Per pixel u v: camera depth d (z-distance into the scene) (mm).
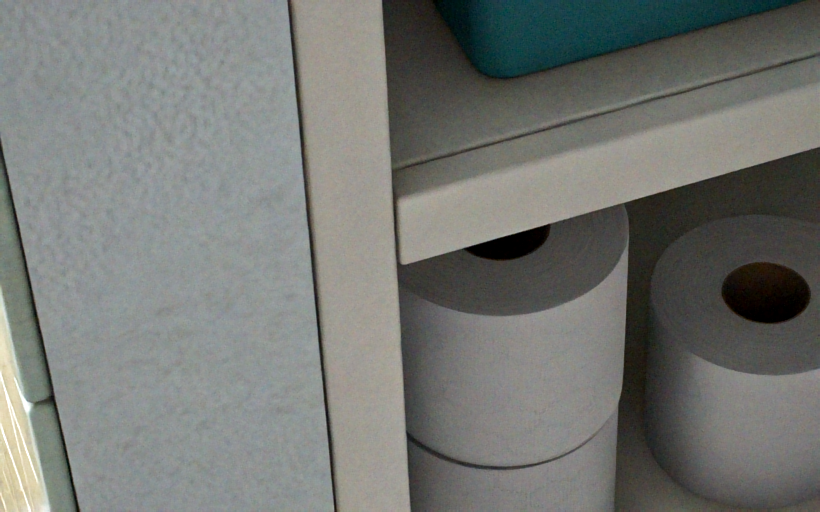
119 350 838
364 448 928
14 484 1163
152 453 881
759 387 1087
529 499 1060
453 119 879
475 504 1063
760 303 1153
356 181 829
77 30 737
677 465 1153
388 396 913
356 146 818
